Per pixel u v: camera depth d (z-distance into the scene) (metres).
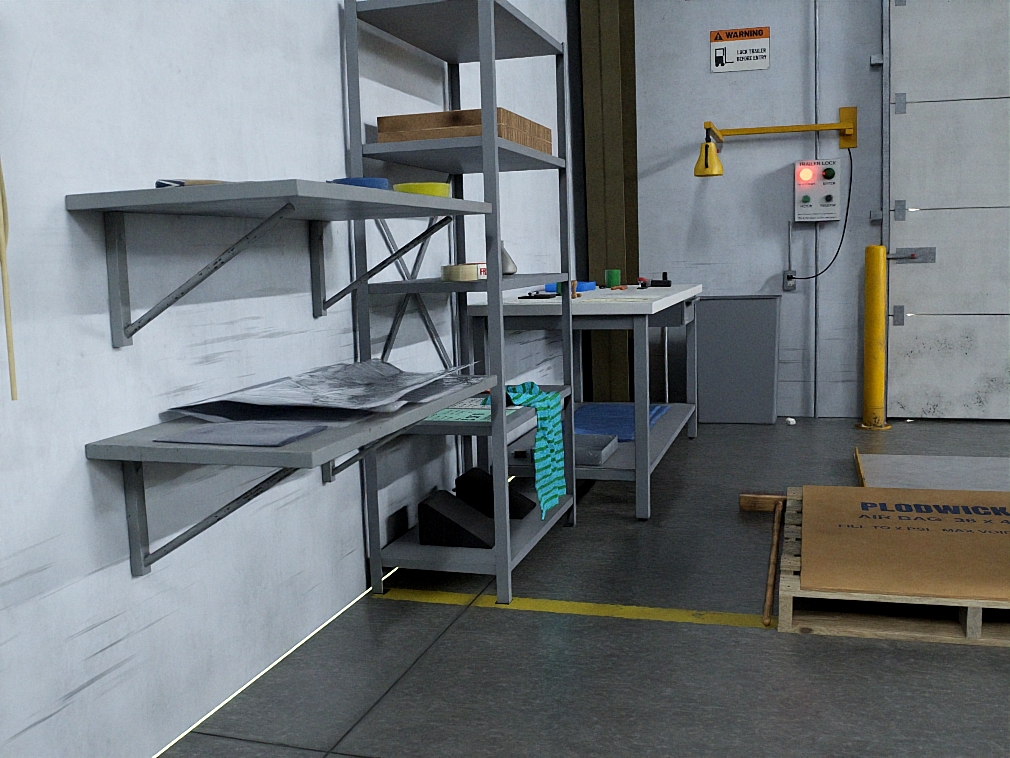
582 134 6.088
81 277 1.887
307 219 2.691
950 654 2.502
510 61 4.610
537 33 3.276
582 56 5.649
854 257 5.880
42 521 1.791
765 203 5.994
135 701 2.045
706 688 2.371
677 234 6.176
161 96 2.116
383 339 3.256
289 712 2.311
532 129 3.292
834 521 3.295
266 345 2.550
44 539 1.796
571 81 5.799
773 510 3.899
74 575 1.872
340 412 2.195
